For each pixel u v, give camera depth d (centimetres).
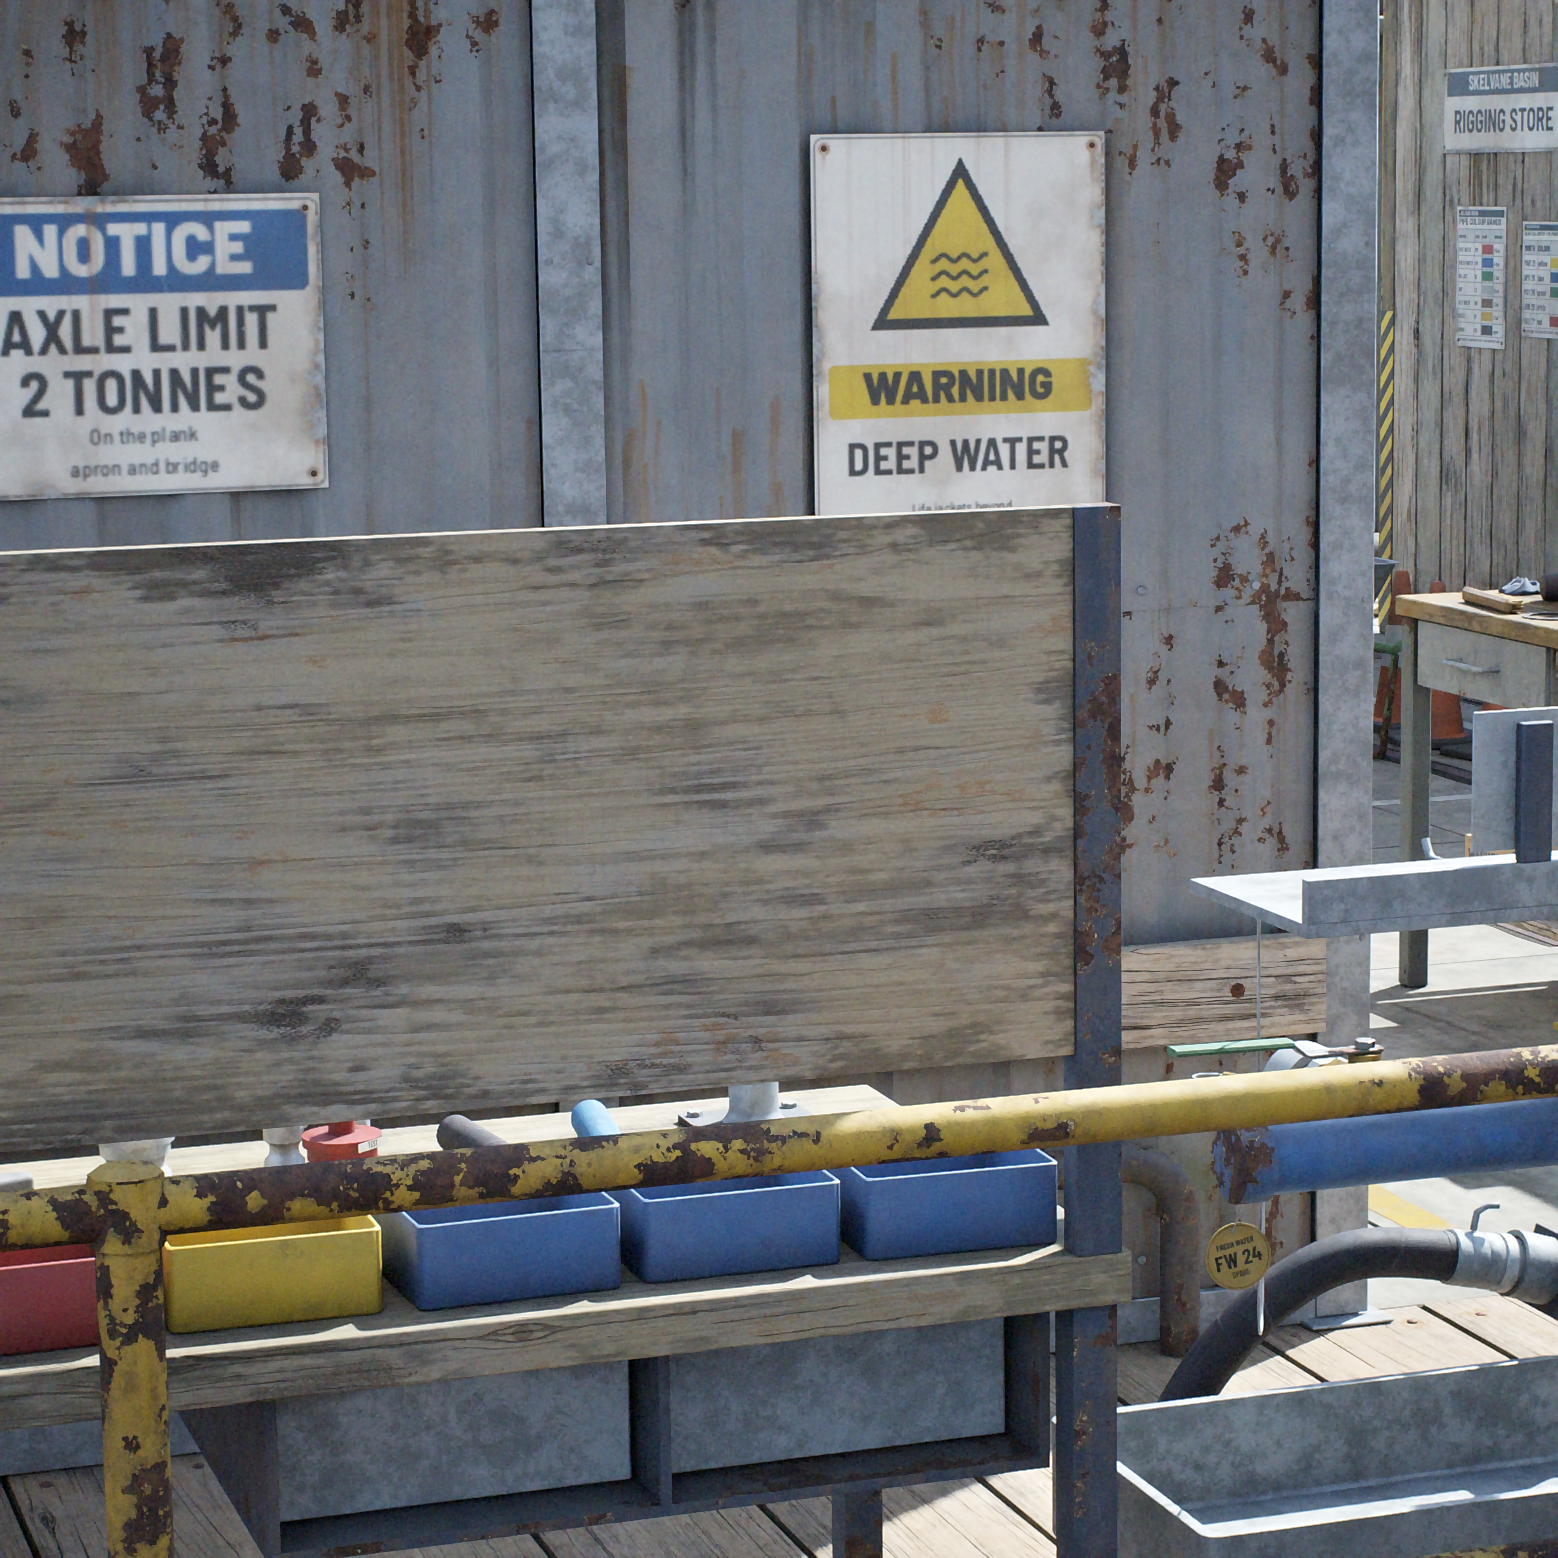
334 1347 303.6
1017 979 318.1
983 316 563.6
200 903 295.6
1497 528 1399.4
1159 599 579.4
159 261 524.8
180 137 523.8
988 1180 324.3
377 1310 309.5
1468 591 822.7
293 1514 317.0
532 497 547.9
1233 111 572.6
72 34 517.7
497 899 303.0
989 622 312.9
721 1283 316.9
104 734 291.4
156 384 527.0
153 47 522.0
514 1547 511.0
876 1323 318.1
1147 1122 301.5
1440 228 1425.4
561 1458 323.8
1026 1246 326.4
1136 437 574.4
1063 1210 337.5
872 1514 385.6
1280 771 591.4
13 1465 542.0
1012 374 566.3
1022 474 569.0
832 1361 330.4
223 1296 305.5
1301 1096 305.5
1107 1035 321.0
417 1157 284.4
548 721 302.3
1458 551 1428.0
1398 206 1455.1
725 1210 317.9
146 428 527.4
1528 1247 403.0
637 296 547.2
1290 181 578.0
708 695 306.2
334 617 295.8
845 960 313.1
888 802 312.3
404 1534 314.8
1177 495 579.4
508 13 537.1
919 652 311.4
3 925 291.0
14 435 521.9
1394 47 1450.1
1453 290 1419.2
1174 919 589.2
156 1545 280.6
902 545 309.6
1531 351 1368.5
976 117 560.9
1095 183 566.2
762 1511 527.4
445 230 537.1
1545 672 783.4
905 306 559.6
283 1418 315.6
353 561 295.6
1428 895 329.3
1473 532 1416.3
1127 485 575.0
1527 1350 589.1
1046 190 564.0
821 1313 316.4
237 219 527.4
